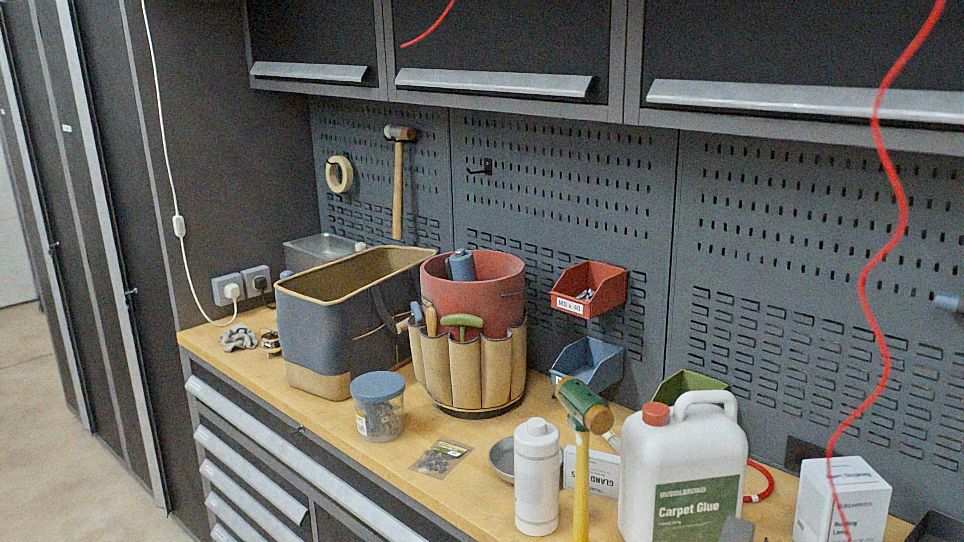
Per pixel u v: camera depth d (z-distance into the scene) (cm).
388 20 166.4
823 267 129.4
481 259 175.6
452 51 154.5
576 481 120.5
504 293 157.0
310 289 187.7
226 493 216.8
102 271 260.1
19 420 357.3
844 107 99.7
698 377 152.6
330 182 226.9
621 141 153.0
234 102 216.0
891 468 129.6
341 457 165.2
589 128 158.0
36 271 331.1
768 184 141.0
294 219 239.1
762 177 133.3
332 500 174.1
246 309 233.4
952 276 115.3
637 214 154.6
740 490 119.4
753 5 107.8
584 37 130.1
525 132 171.3
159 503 273.4
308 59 193.2
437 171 197.1
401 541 150.6
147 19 194.0
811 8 102.2
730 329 145.6
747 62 110.5
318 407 173.7
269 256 235.3
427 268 167.3
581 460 118.4
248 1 207.4
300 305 171.5
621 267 171.0
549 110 139.7
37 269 329.4
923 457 125.2
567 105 136.4
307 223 242.9
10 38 270.3
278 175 231.5
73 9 215.0
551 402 173.5
